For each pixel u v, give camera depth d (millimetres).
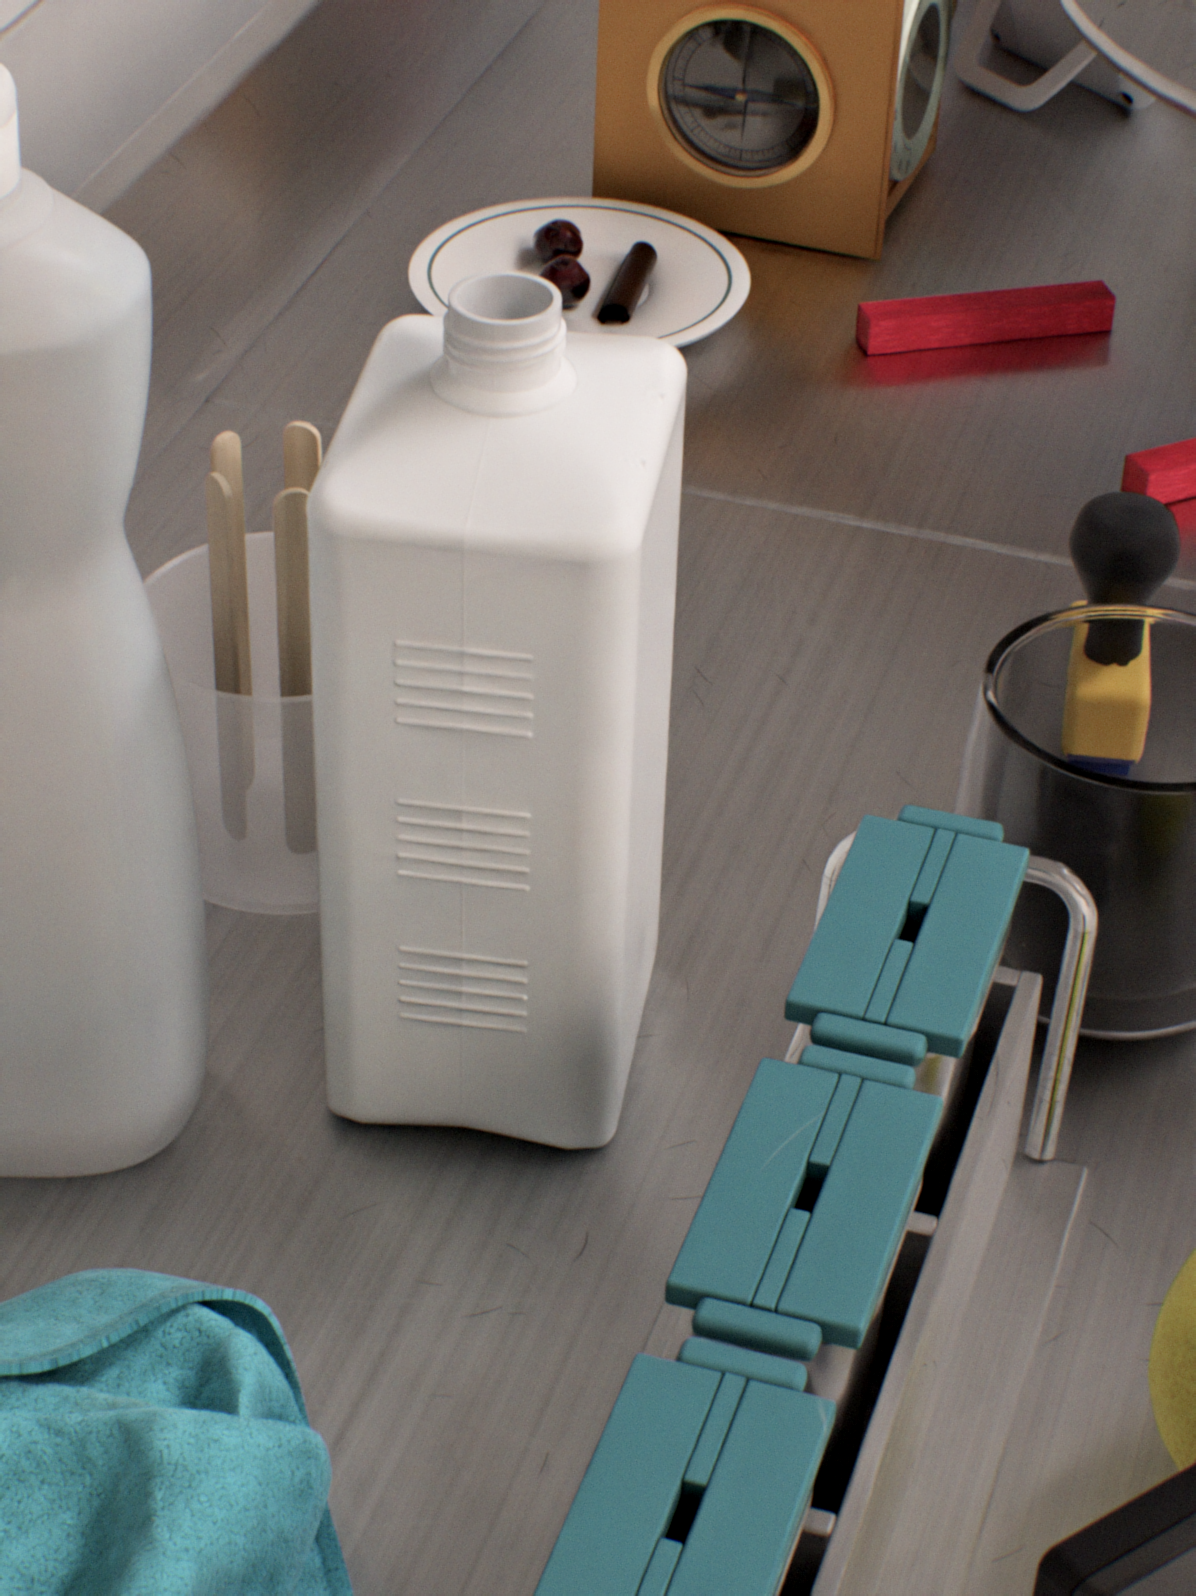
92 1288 710
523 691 691
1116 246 1166
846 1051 657
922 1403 677
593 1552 546
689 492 1023
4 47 1203
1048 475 1035
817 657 948
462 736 701
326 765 714
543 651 684
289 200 1092
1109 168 1218
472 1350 724
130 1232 750
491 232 1137
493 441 683
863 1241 608
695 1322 592
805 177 1138
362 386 712
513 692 691
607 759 701
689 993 825
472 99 1250
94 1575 647
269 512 1004
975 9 1336
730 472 1031
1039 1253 747
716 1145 780
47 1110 742
